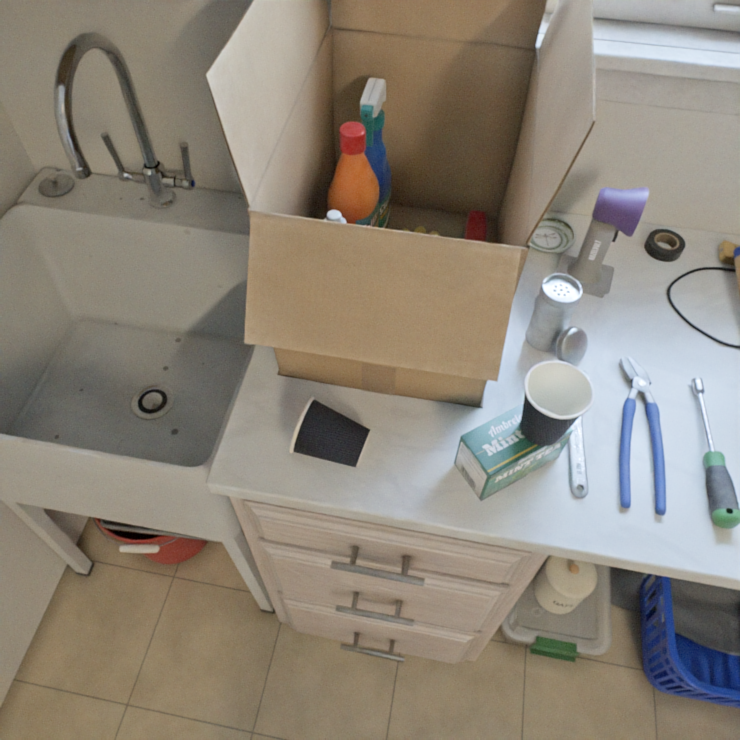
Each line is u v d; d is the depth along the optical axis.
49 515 1.580
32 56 1.111
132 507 1.116
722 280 1.066
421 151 1.060
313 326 0.725
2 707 1.502
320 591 1.166
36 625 1.600
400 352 0.720
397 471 0.859
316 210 1.018
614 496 0.840
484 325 0.696
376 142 0.958
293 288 0.713
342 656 1.571
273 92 0.728
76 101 1.170
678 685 1.535
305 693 1.523
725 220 1.115
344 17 0.906
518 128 0.993
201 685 1.532
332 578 1.089
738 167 1.032
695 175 1.057
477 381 0.868
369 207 0.909
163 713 1.497
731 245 1.087
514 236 0.805
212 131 1.167
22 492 1.170
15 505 1.308
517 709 1.507
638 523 0.819
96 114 1.185
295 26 0.779
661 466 0.850
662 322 1.012
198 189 1.267
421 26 0.897
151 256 1.283
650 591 1.549
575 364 0.954
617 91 0.955
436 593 1.049
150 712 1.498
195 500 1.015
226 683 1.535
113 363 1.402
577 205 1.148
